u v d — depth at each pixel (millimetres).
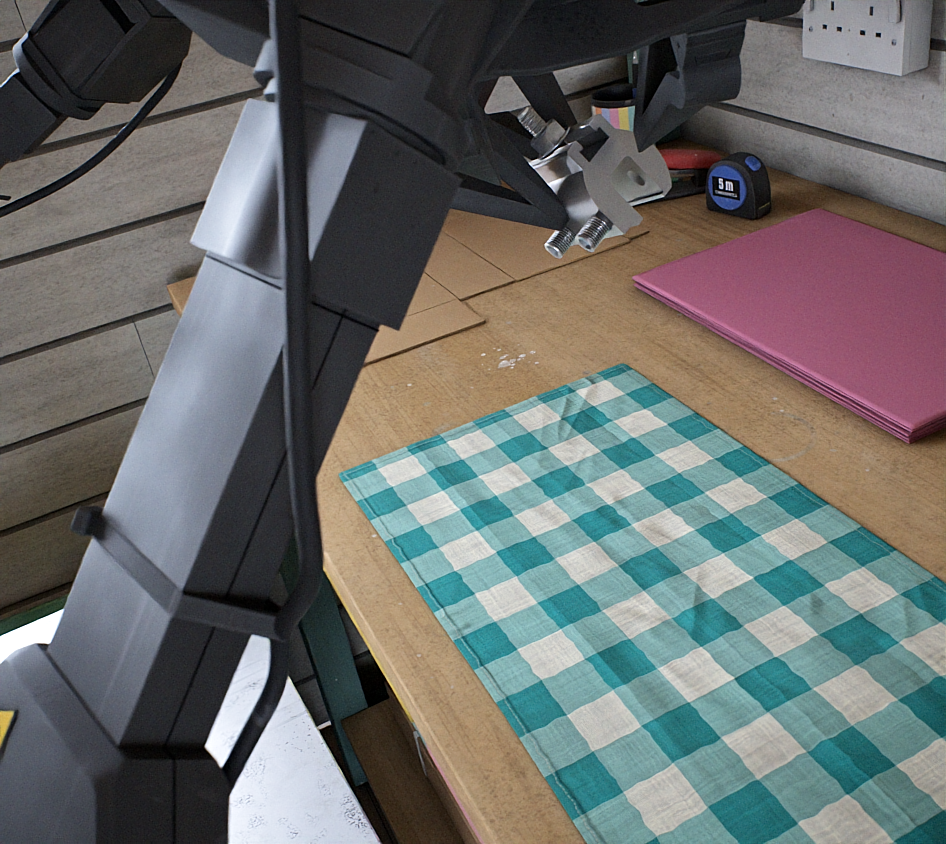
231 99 1316
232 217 213
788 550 692
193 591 200
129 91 522
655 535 727
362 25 193
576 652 643
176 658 202
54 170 1258
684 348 952
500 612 685
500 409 911
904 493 727
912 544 681
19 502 1418
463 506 792
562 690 619
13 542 1439
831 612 639
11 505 1415
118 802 193
